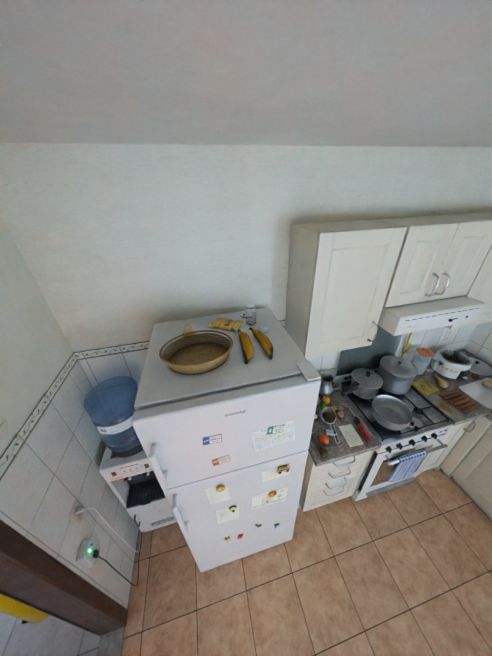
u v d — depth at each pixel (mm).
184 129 738
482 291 1427
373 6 259
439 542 1704
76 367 1303
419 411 1664
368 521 1822
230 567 1620
